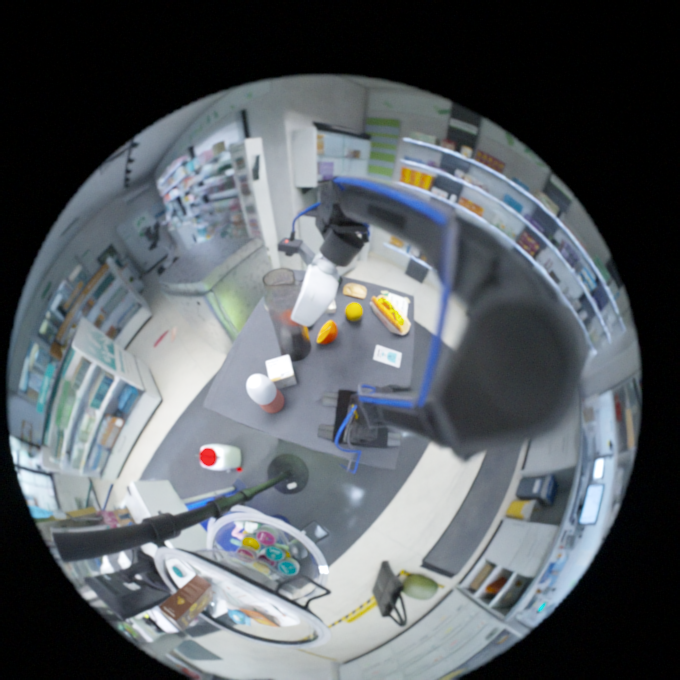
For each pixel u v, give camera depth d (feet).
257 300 4.324
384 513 3.976
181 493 3.996
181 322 6.282
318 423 1.564
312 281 0.797
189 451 4.483
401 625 1.196
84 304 2.593
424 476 4.277
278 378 1.497
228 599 0.549
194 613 0.282
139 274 8.614
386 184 0.203
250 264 3.367
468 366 0.216
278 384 1.576
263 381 1.172
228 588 0.552
